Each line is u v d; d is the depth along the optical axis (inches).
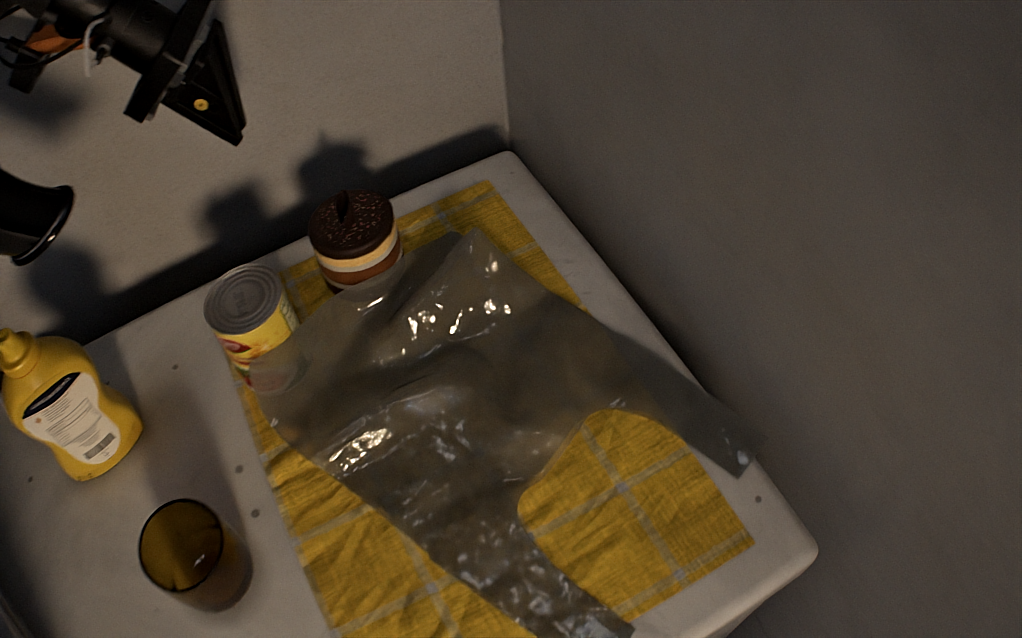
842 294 19.14
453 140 36.95
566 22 27.00
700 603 21.16
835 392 21.28
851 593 24.56
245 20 26.40
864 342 19.01
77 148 26.15
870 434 20.27
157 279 33.39
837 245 18.50
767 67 17.92
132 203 29.60
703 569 21.75
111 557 22.79
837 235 18.33
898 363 17.90
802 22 15.87
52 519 23.65
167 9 19.28
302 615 21.62
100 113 25.69
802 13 15.71
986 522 16.30
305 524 23.41
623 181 28.87
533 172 37.68
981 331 14.52
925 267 15.60
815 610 27.89
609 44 24.91
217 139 29.78
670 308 29.90
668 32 21.31
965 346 15.21
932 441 17.57
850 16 14.33
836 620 26.40
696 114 22.08
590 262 29.11
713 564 21.81
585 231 34.77
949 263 14.78
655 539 22.47
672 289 29.01
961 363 15.54
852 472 21.92
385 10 29.39
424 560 22.54
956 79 12.38
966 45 11.73
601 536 22.67
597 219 32.88
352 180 35.55
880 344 18.36
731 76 19.54
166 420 26.01
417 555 22.65
